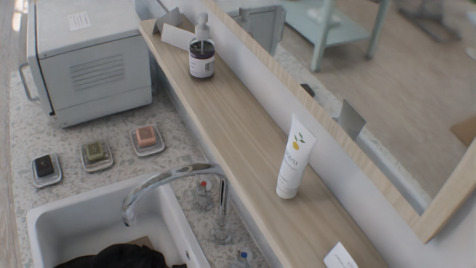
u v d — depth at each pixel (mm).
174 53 734
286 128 574
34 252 741
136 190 581
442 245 325
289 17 445
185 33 731
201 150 1015
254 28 535
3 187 1846
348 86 383
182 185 927
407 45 291
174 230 889
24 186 880
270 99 596
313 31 410
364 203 439
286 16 451
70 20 966
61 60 886
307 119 512
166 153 1002
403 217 350
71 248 904
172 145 1025
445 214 293
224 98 637
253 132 580
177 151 1010
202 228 839
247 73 646
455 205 280
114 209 935
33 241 762
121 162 968
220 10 626
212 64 657
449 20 241
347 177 460
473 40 225
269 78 579
